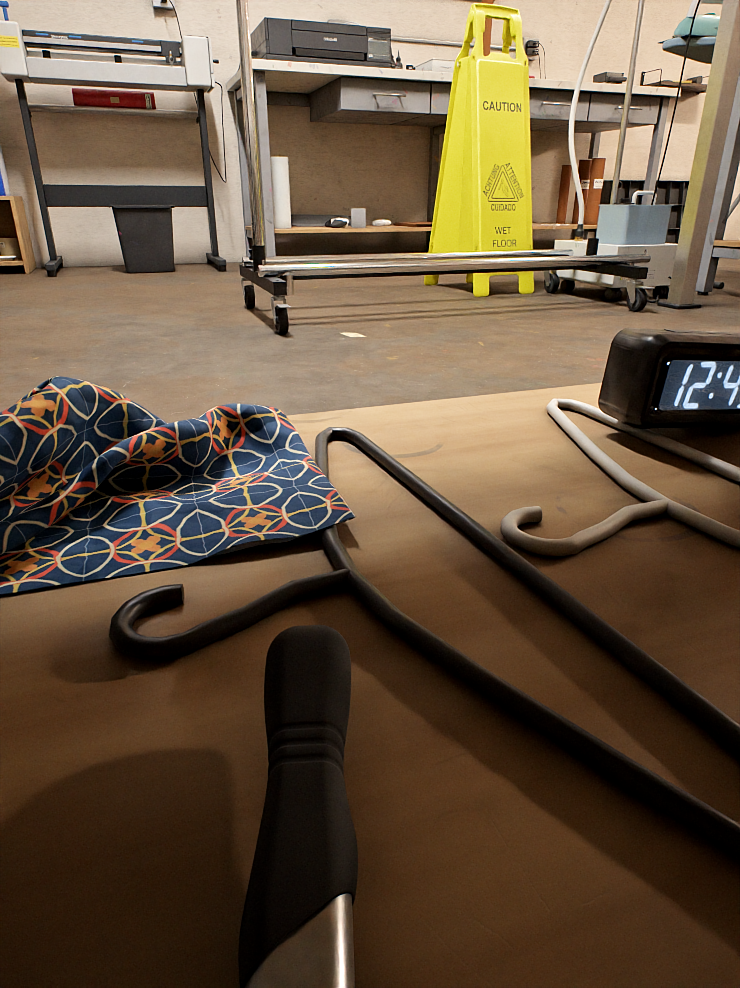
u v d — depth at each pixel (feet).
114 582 1.078
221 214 12.055
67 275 10.230
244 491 1.324
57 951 0.550
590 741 0.724
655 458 1.600
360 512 1.320
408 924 0.570
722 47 6.295
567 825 0.661
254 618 0.956
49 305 7.353
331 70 9.720
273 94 11.369
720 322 6.419
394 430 1.790
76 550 1.162
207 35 10.911
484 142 7.645
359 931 0.565
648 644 0.930
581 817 0.669
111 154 11.105
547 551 1.143
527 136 7.883
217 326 6.169
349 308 7.206
